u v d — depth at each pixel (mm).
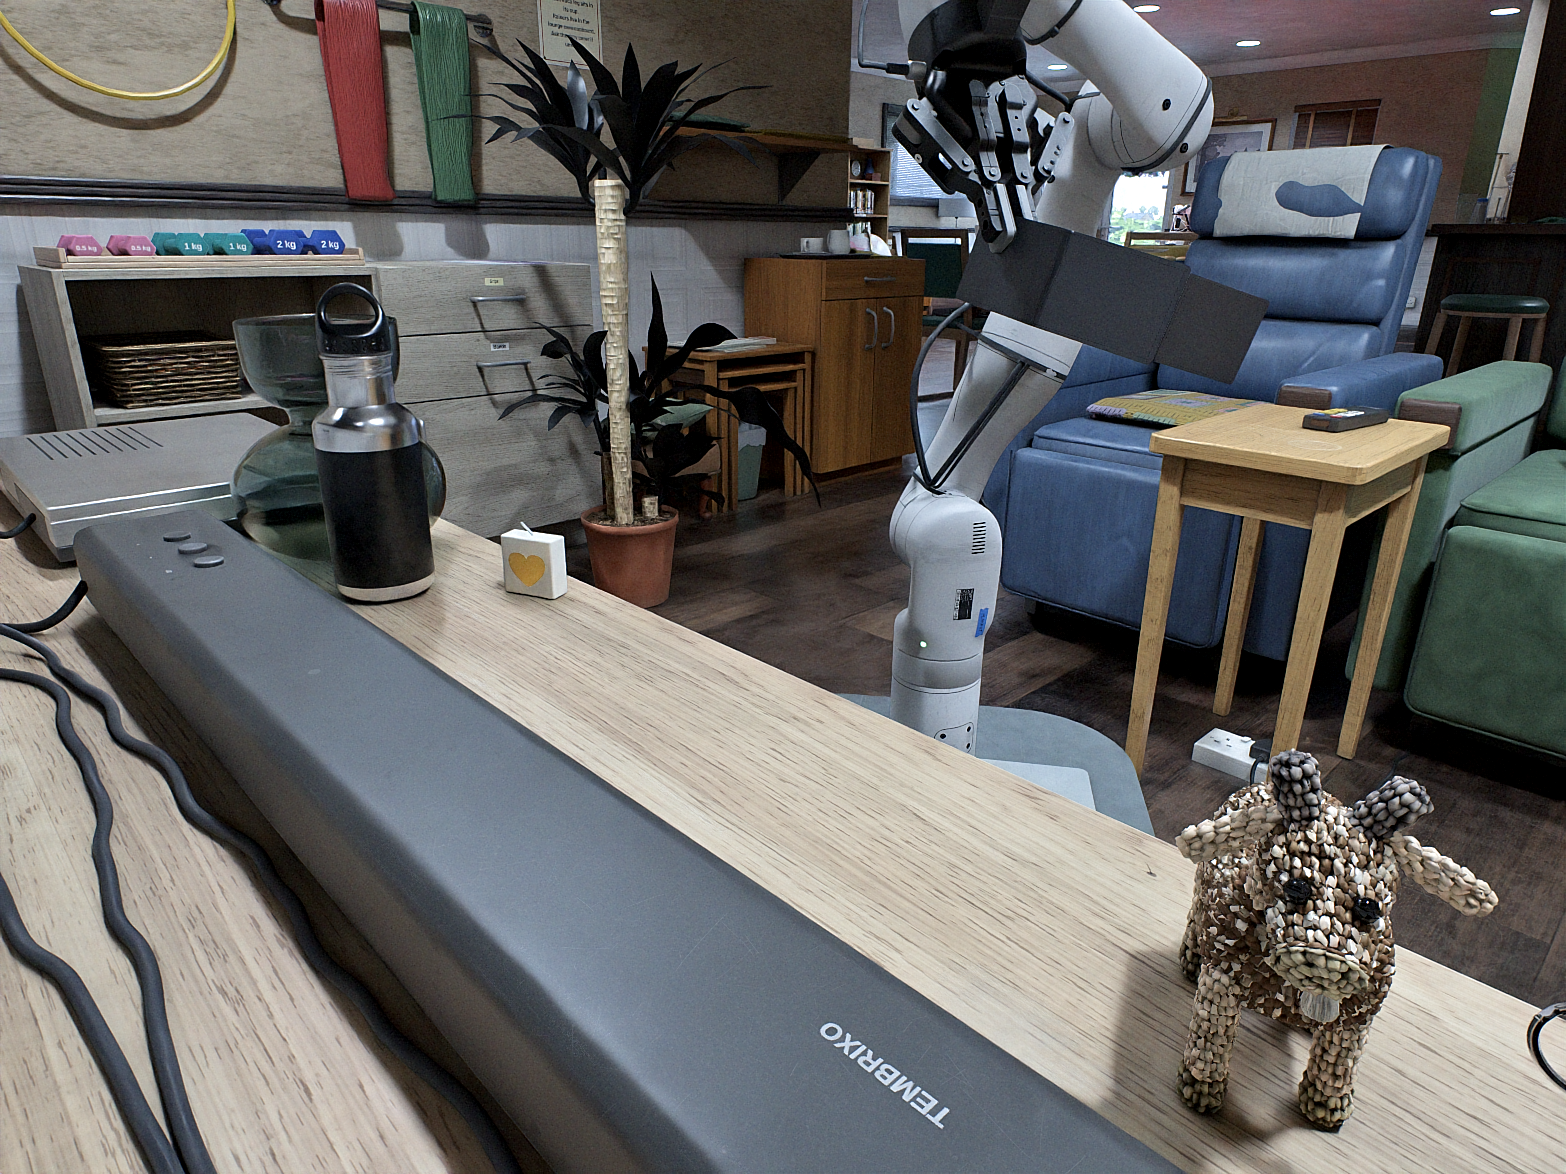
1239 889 285
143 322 2305
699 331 2231
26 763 494
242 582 564
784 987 264
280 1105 302
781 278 3414
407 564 706
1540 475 1750
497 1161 279
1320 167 2223
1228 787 1651
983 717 1239
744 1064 240
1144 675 1586
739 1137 220
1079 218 904
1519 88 5685
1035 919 388
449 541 856
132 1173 280
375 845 329
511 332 2519
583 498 2800
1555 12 3876
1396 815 246
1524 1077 317
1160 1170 214
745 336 3613
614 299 2179
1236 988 287
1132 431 2110
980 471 980
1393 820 248
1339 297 2234
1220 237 2446
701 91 3258
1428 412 1616
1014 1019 339
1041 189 11364
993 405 900
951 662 962
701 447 2344
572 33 2894
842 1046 245
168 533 643
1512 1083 315
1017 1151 217
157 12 2205
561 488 2740
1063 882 411
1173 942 376
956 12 622
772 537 2992
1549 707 1548
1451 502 1687
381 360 672
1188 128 838
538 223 2969
